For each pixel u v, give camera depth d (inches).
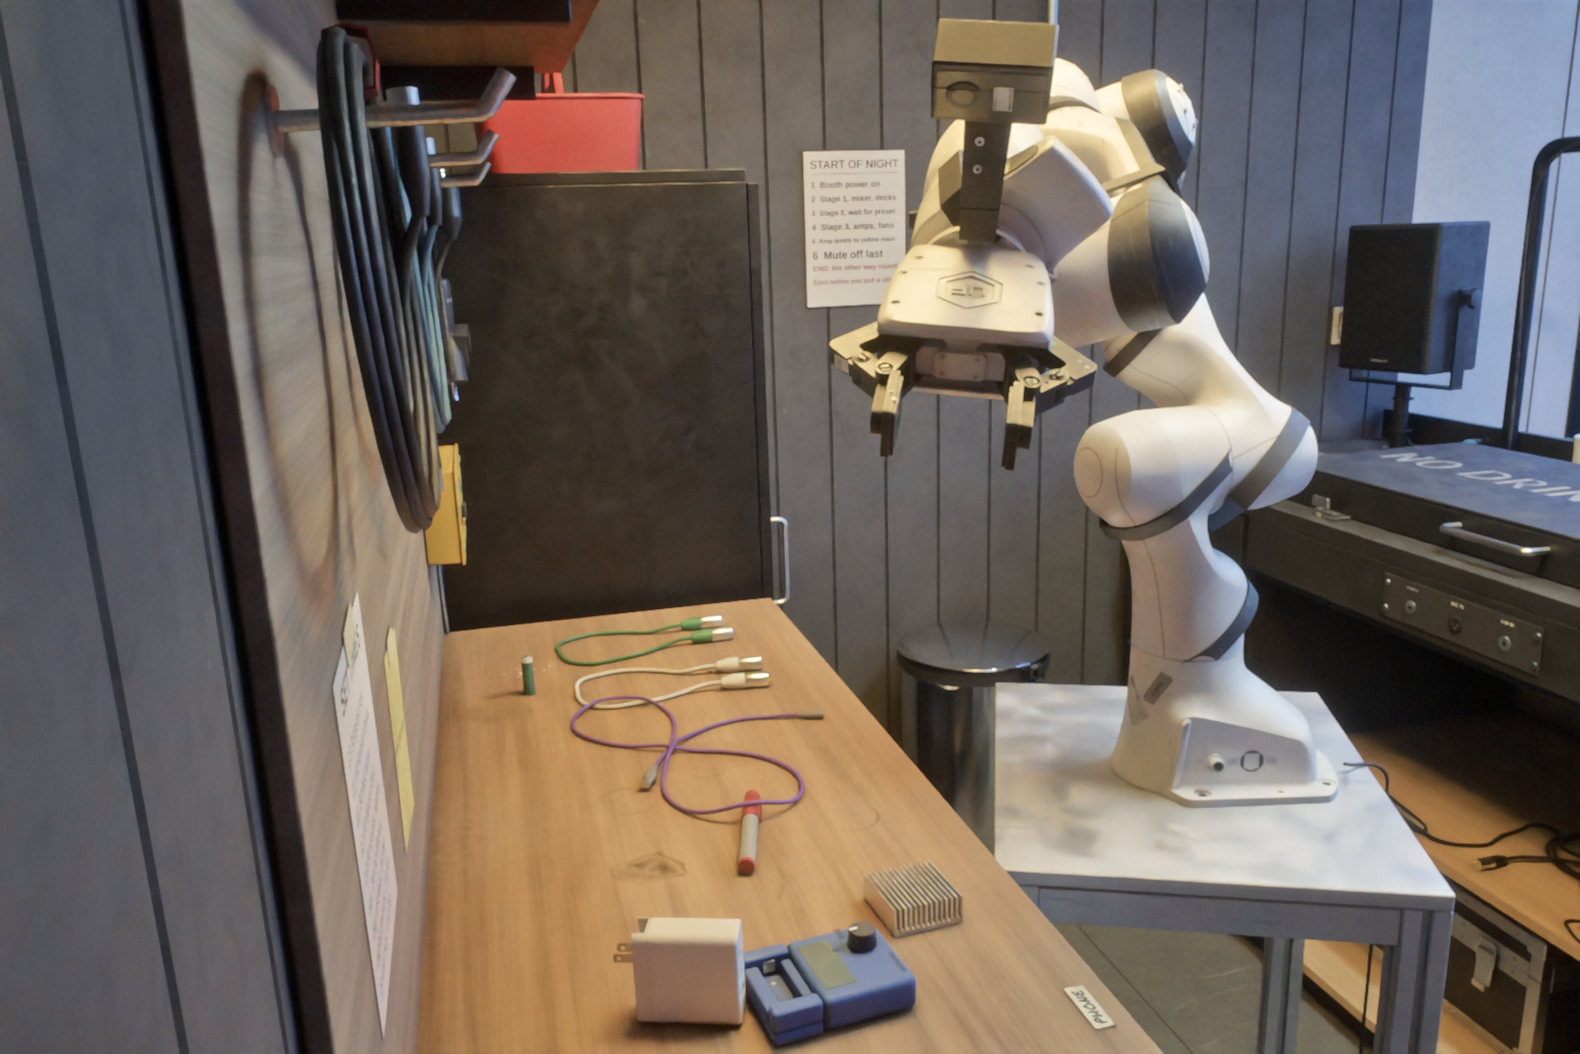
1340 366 104.15
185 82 16.00
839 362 27.41
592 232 66.96
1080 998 33.63
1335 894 40.66
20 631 9.97
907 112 93.60
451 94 58.84
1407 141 105.41
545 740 52.48
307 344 24.27
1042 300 27.19
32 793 9.90
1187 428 44.60
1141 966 93.66
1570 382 116.04
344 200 18.56
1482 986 78.02
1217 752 46.98
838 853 42.06
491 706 56.57
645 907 39.05
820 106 91.79
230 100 18.44
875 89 92.55
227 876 16.06
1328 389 109.27
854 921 37.86
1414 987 41.06
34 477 10.61
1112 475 44.13
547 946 37.06
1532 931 75.05
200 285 16.61
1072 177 28.44
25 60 11.37
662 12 87.35
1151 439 44.08
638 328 68.84
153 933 12.72
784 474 97.95
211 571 16.89
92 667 11.63
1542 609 64.17
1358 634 93.48
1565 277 113.03
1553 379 115.44
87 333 12.42
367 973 24.26
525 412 68.32
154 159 15.82
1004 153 27.29
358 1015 22.53
